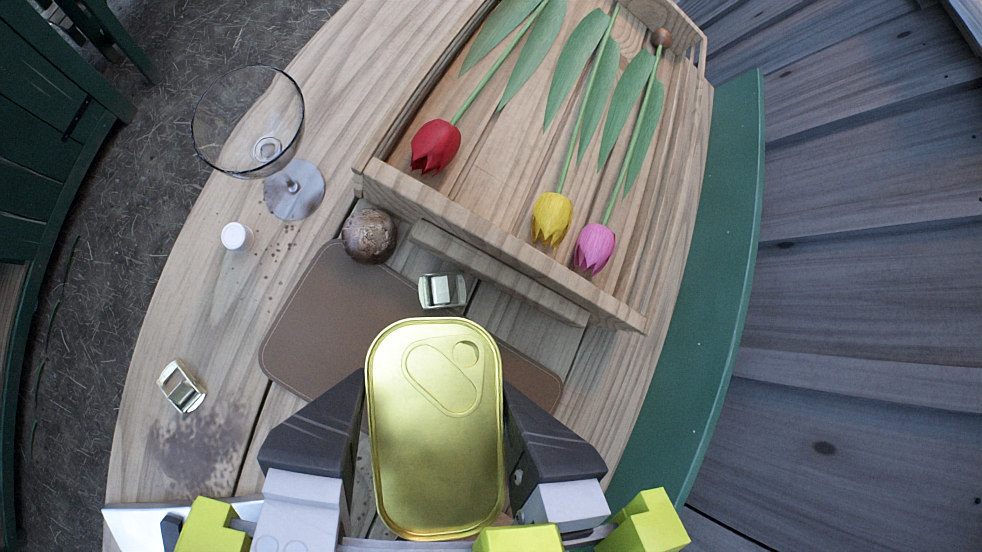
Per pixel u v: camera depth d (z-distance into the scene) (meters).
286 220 0.251
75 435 0.580
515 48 0.329
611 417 0.367
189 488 0.200
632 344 0.381
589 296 0.274
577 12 0.369
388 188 0.219
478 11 0.277
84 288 0.648
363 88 0.277
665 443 0.329
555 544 0.072
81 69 0.417
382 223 0.253
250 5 0.869
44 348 0.553
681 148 0.439
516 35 0.309
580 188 0.350
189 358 0.214
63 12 0.373
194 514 0.063
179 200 0.806
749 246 0.339
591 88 0.340
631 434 0.379
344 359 0.261
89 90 0.481
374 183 0.220
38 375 0.528
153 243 0.768
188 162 0.815
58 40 0.299
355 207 0.274
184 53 0.782
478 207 0.306
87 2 0.317
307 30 0.962
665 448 0.326
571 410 0.346
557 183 0.339
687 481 0.283
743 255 0.343
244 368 0.232
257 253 0.241
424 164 0.282
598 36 0.364
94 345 0.657
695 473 0.288
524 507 0.101
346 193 0.271
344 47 0.270
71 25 0.403
